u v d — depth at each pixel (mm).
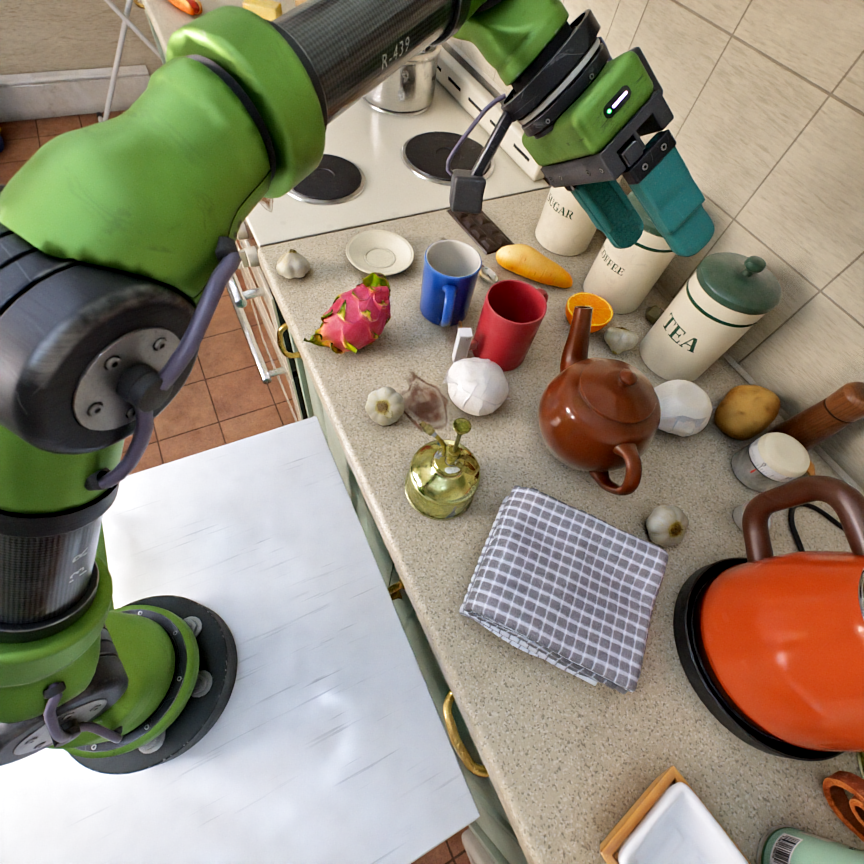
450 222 799
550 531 452
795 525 563
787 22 506
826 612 347
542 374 643
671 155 283
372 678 538
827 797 416
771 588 395
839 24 470
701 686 440
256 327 1789
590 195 365
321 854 454
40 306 130
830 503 390
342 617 569
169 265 155
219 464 655
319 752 496
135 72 2355
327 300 671
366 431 564
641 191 292
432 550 497
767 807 409
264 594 573
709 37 579
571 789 400
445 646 449
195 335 162
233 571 583
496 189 880
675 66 627
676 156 283
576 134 278
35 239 135
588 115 267
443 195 850
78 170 139
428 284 615
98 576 270
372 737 509
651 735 429
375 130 941
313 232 756
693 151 643
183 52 164
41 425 141
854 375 560
